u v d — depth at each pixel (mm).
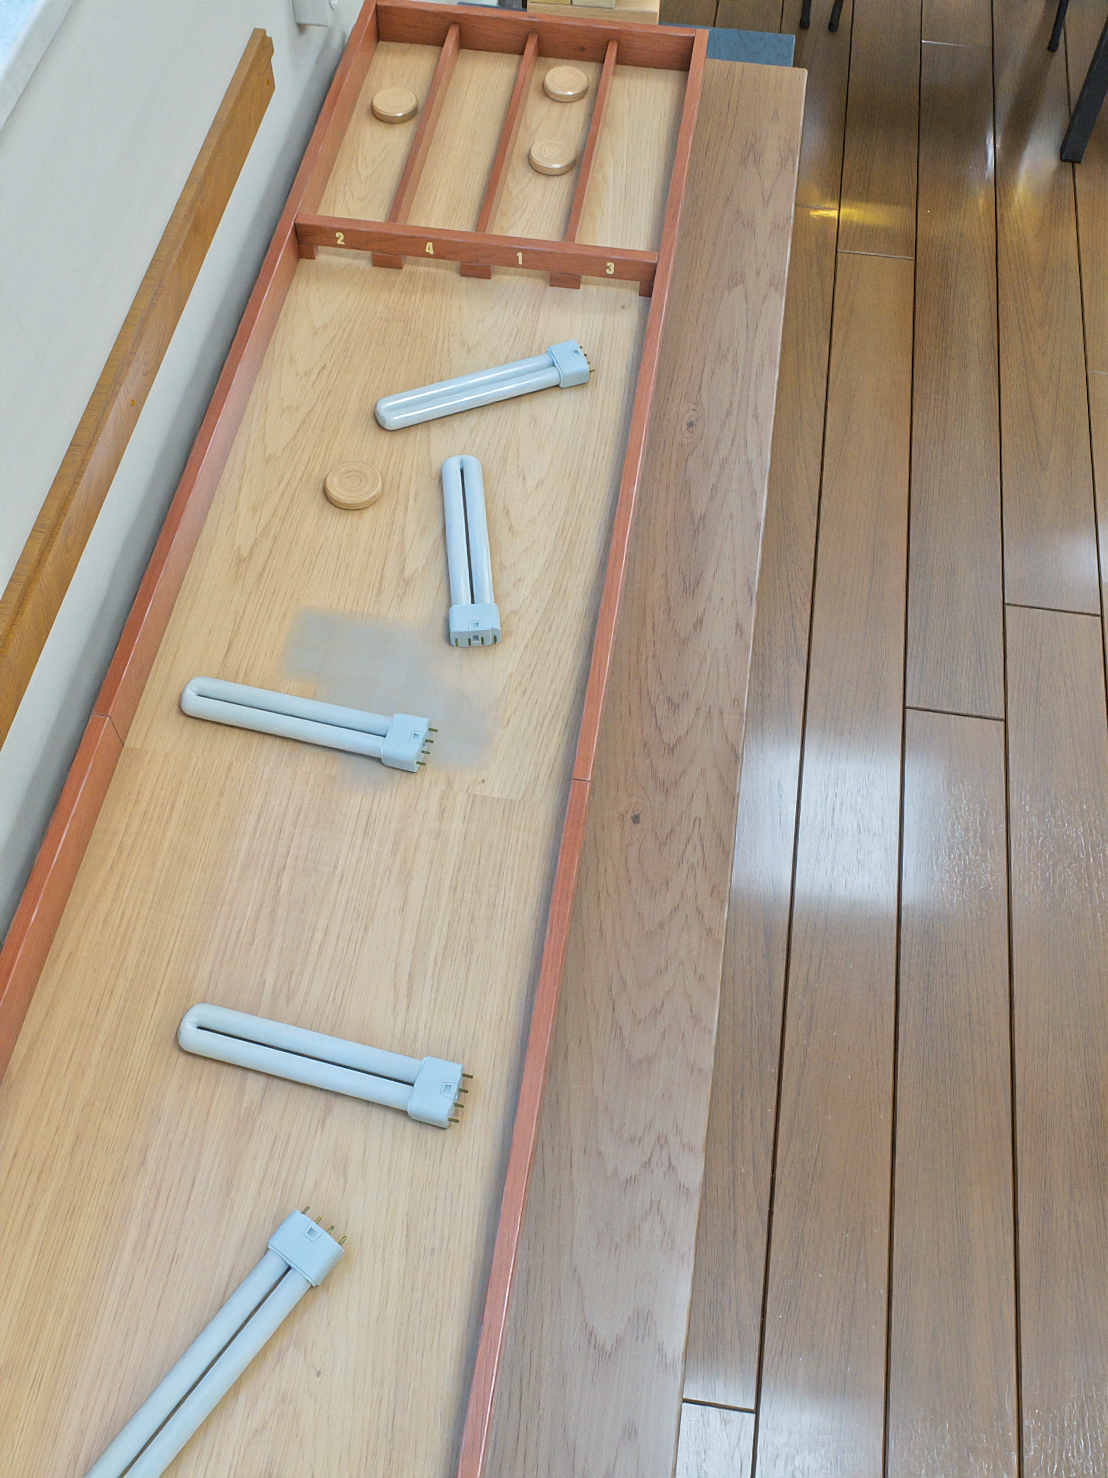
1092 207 2769
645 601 1278
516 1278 974
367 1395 921
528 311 1452
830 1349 1680
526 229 1518
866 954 1943
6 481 1029
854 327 2585
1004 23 3086
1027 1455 1623
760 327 1464
